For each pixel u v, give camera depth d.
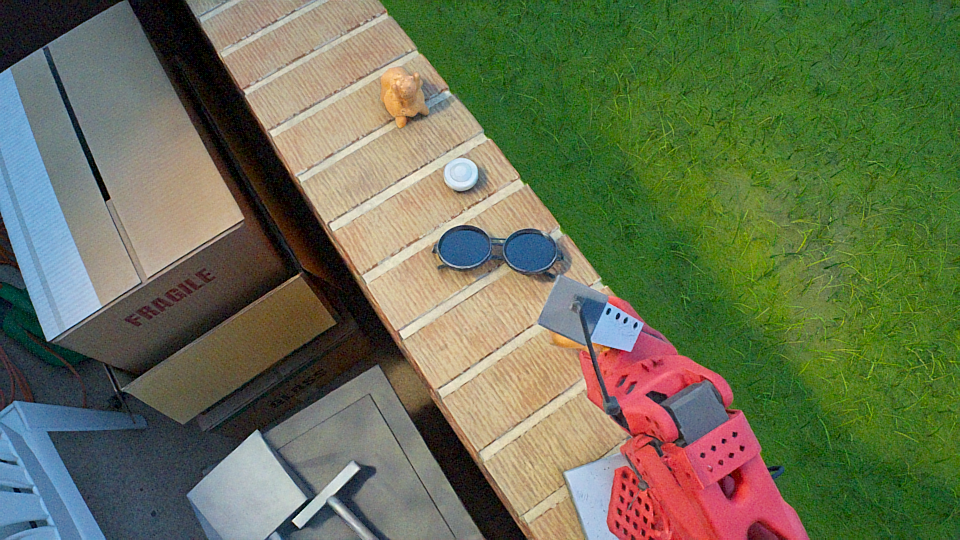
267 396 1.279
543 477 0.576
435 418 1.451
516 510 0.566
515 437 0.591
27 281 0.786
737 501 0.382
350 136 0.691
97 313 0.778
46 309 0.774
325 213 0.661
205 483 1.047
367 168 0.679
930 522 1.485
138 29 0.925
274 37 0.737
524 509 0.567
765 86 1.952
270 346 1.067
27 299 1.236
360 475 1.067
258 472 1.058
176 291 0.855
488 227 0.657
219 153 1.052
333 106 0.704
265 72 0.720
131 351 0.909
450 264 0.618
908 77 2.037
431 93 0.711
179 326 0.937
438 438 1.436
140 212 0.820
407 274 0.640
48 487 0.948
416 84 0.653
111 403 1.424
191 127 0.865
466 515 1.054
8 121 0.870
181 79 1.183
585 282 0.639
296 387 1.350
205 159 0.847
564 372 0.608
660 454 0.442
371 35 0.738
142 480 1.391
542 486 0.573
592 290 0.401
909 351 1.622
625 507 0.534
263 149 1.680
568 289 0.403
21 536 0.771
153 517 1.365
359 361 1.489
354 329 1.289
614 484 0.546
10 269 1.560
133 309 0.823
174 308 0.887
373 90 0.712
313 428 1.092
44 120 0.870
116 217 0.822
